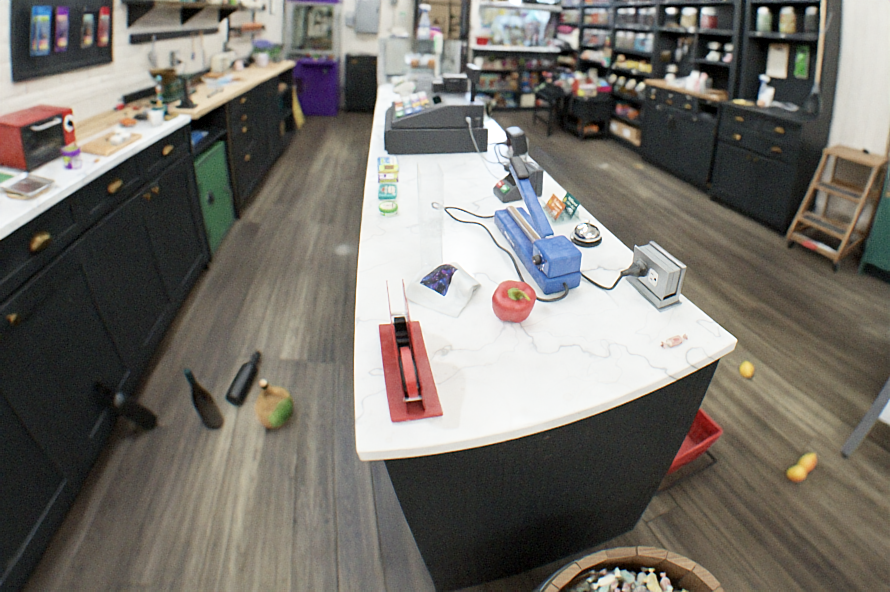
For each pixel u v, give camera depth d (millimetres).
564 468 414
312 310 1434
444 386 433
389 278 687
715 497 620
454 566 349
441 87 1770
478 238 897
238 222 2003
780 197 2398
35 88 722
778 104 2868
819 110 2325
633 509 524
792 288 1728
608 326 595
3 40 564
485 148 1560
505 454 369
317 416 861
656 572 291
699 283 1905
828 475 569
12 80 598
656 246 733
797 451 712
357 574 341
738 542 440
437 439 334
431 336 540
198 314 1129
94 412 366
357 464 711
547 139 4845
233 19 2959
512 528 391
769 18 2915
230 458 553
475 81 1529
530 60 6446
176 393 687
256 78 2582
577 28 6277
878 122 2107
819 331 1327
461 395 419
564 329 587
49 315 375
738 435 859
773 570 323
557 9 6596
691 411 517
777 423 867
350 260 1922
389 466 305
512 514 386
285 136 3543
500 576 398
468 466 348
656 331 575
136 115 1187
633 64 4637
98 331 534
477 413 389
